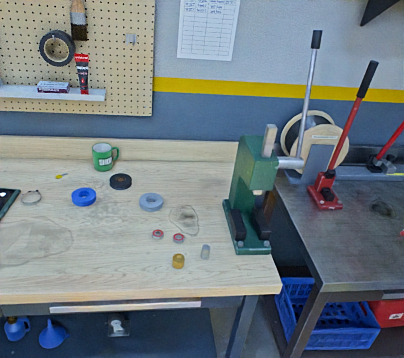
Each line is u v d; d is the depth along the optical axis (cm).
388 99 162.0
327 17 138.4
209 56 141.5
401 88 159.6
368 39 145.2
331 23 139.9
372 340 169.8
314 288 128.7
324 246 128.2
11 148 151.8
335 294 127.9
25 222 123.7
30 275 106.1
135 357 161.0
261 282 112.3
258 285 111.3
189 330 174.3
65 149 155.0
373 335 167.9
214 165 165.1
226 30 136.7
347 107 161.9
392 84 158.0
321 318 185.6
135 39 132.3
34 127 150.0
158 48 137.7
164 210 135.9
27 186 139.8
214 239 125.8
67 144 153.8
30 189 138.5
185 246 121.7
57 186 141.6
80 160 158.0
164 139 160.3
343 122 166.1
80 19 124.0
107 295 105.5
